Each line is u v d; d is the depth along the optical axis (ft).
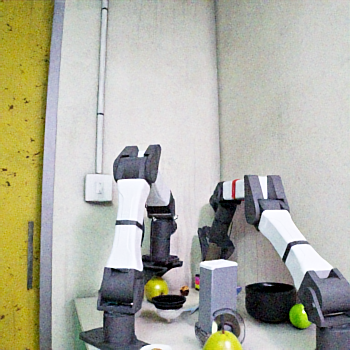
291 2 2.879
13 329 3.290
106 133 3.638
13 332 3.285
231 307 2.323
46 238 3.270
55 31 3.554
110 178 3.494
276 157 3.051
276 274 2.972
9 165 3.483
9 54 3.614
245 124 3.576
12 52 3.628
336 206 2.358
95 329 2.269
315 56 2.597
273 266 3.020
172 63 4.039
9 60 3.607
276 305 2.383
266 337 2.169
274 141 3.087
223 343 1.414
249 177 2.585
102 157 3.590
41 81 3.710
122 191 2.348
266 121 3.216
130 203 2.295
